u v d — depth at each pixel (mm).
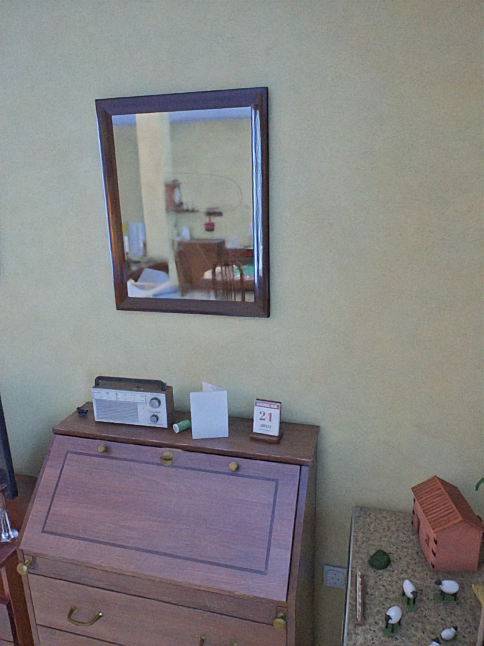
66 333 1627
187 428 1453
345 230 1297
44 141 1452
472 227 1215
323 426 1476
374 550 1256
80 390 1678
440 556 1171
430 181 1211
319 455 1507
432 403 1368
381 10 1137
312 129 1248
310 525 1400
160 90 1321
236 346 1477
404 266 1284
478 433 1358
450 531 1150
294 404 1481
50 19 1345
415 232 1253
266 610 1178
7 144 1487
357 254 1307
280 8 1190
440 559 1173
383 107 1192
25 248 1575
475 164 1175
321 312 1378
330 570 1605
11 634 1460
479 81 1125
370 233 1283
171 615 1263
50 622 1398
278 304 1404
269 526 1219
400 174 1224
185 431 1443
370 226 1278
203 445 1363
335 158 1254
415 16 1123
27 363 1706
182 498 1295
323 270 1343
